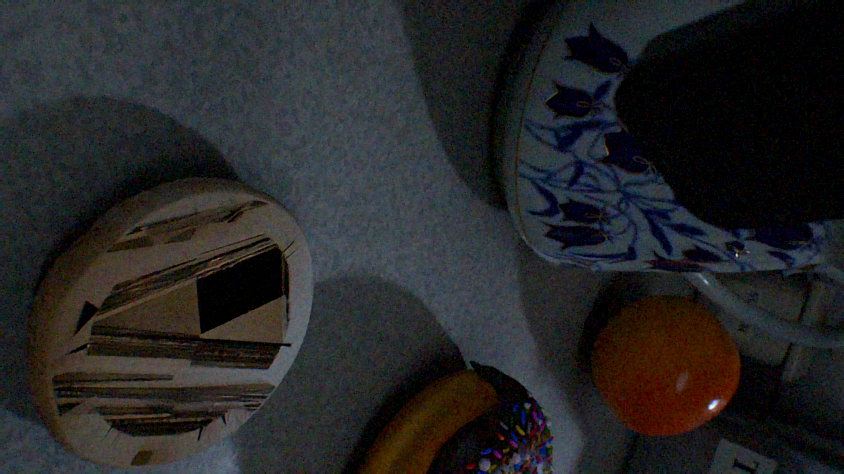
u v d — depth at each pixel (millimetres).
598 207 252
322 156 214
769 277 531
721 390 365
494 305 321
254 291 188
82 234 164
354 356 254
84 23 151
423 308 278
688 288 544
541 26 256
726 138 71
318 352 238
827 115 63
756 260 247
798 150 67
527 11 276
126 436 171
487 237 300
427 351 289
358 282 244
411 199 253
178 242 164
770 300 525
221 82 181
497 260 312
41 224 156
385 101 229
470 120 267
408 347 278
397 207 248
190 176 181
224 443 217
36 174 152
